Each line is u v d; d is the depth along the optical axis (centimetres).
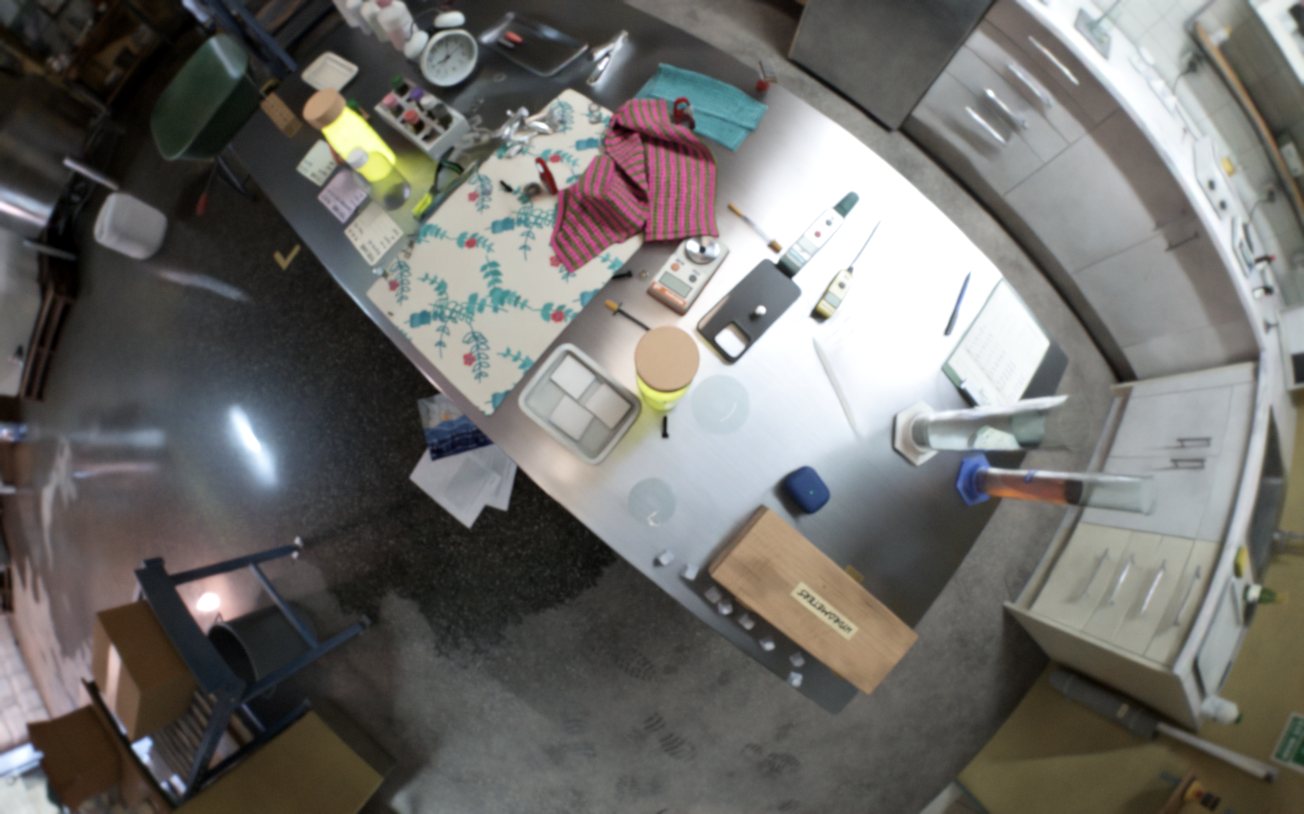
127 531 143.2
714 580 58.6
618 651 139.5
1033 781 96.5
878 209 62.5
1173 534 78.0
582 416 59.7
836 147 63.5
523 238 62.4
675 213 60.4
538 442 60.3
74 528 143.1
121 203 117.4
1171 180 65.8
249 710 109.6
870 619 53.9
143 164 163.4
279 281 151.6
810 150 63.4
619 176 60.5
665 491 59.6
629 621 140.3
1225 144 53.2
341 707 137.2
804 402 60.3
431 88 65.5
